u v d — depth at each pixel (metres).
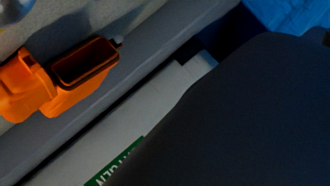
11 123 0.665
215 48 1.021
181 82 0.765
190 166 0.069
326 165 0.068
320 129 0.074
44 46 0.549
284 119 0.075
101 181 0.724
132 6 0.643
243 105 0.078
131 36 0.724
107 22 0.625
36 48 0.539
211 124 0.075
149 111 0.753
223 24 0.887
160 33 0.726
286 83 0.084
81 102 0.698
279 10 0.783
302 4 0.730
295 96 0.081
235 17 0.894
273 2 0.782
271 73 0.087
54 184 0.723
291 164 0.068
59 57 0.599
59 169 0.729
